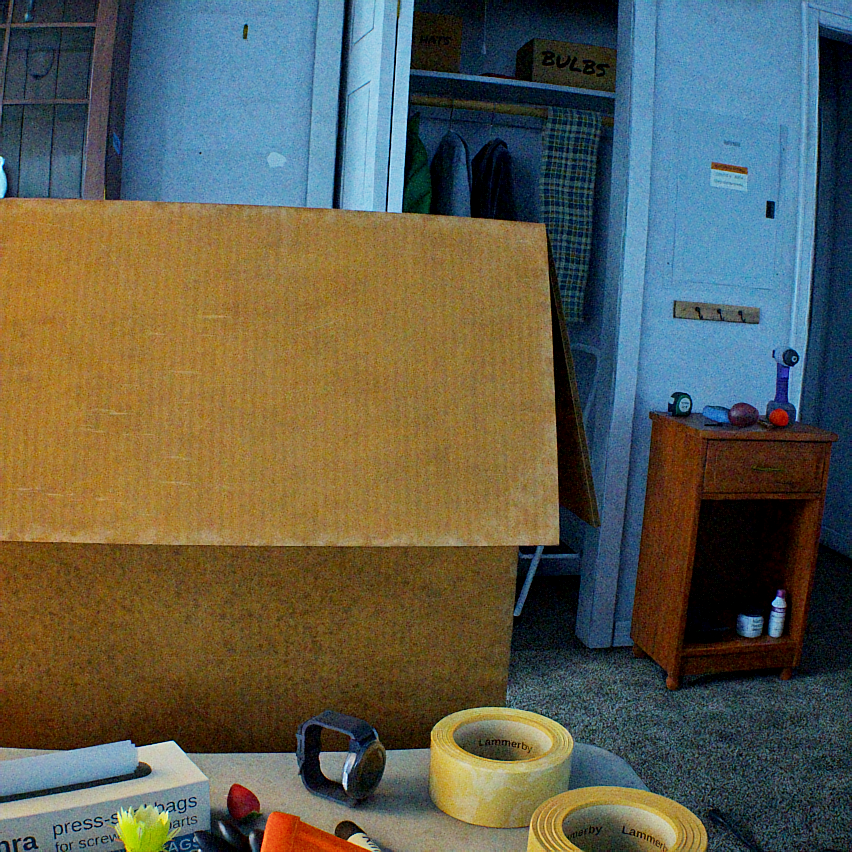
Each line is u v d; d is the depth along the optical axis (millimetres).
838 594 3632
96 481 687
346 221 760
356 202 2474
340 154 2642
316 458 723
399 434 739
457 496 740
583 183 3182
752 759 2288
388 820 674
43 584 771
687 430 2620
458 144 2914
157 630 797
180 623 800
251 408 720
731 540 2991
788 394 2997
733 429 2595
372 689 844
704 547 2975
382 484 729
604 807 626
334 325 744
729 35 2779
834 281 4334
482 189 3106
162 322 716
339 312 746
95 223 719
